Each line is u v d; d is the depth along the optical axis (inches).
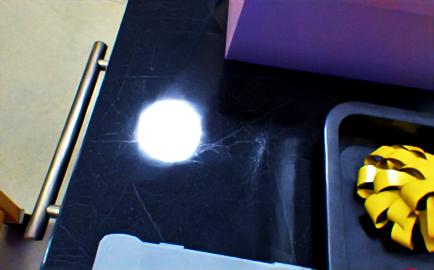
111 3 56.22
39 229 9.99
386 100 10.67
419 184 8.16
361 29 9.09
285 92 10.26
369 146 9.77
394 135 9.68
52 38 51.99
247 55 10.19
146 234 8.08
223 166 9.03
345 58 10.04
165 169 8.77
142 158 8.80
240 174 9.01
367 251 8.57
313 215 8.86
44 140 45.63
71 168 44.67
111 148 8.78
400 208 8.28
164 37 10.41
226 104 9.80
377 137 9.74
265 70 10.48
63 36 52.41
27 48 50.69
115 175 8.52
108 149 8.76
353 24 8.96
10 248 40.06
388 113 9.23
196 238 8.20
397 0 8.08
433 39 9.24
